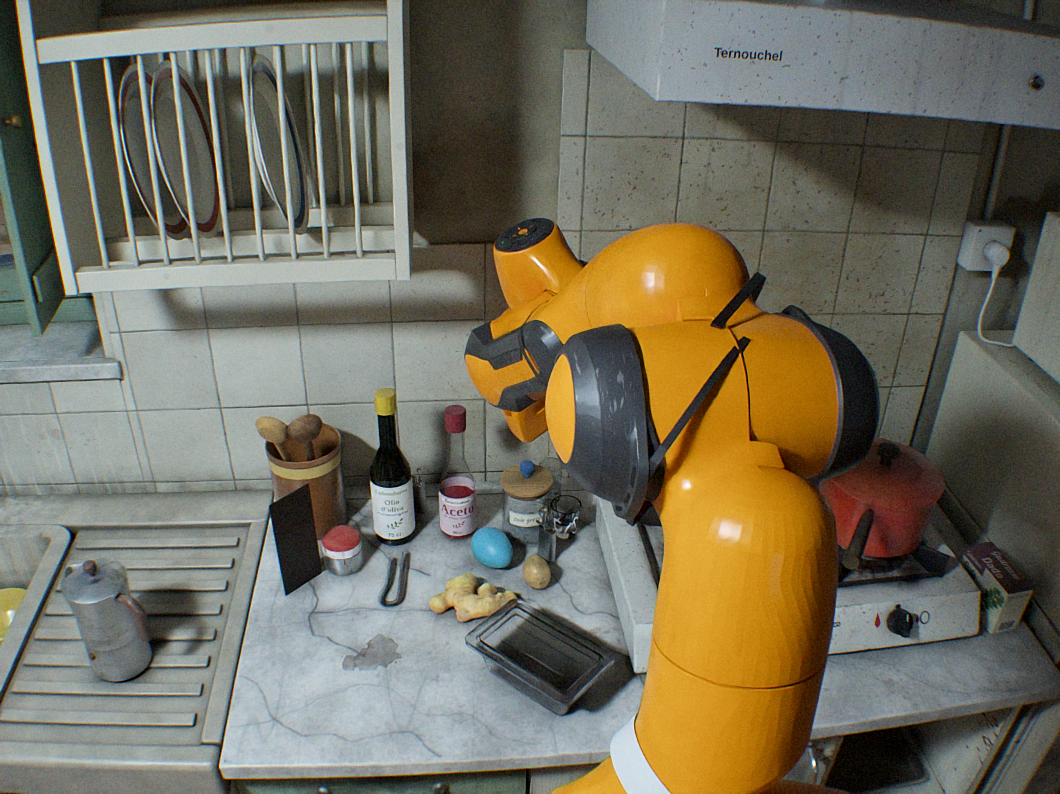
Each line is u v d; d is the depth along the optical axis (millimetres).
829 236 1411
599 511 1413
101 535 1420
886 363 1552
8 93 1103
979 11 1078
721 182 1344
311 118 1220
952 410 1535
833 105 854
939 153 1353
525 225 957
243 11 1119
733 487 486
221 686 1141
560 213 1343
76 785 1028
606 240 1374
